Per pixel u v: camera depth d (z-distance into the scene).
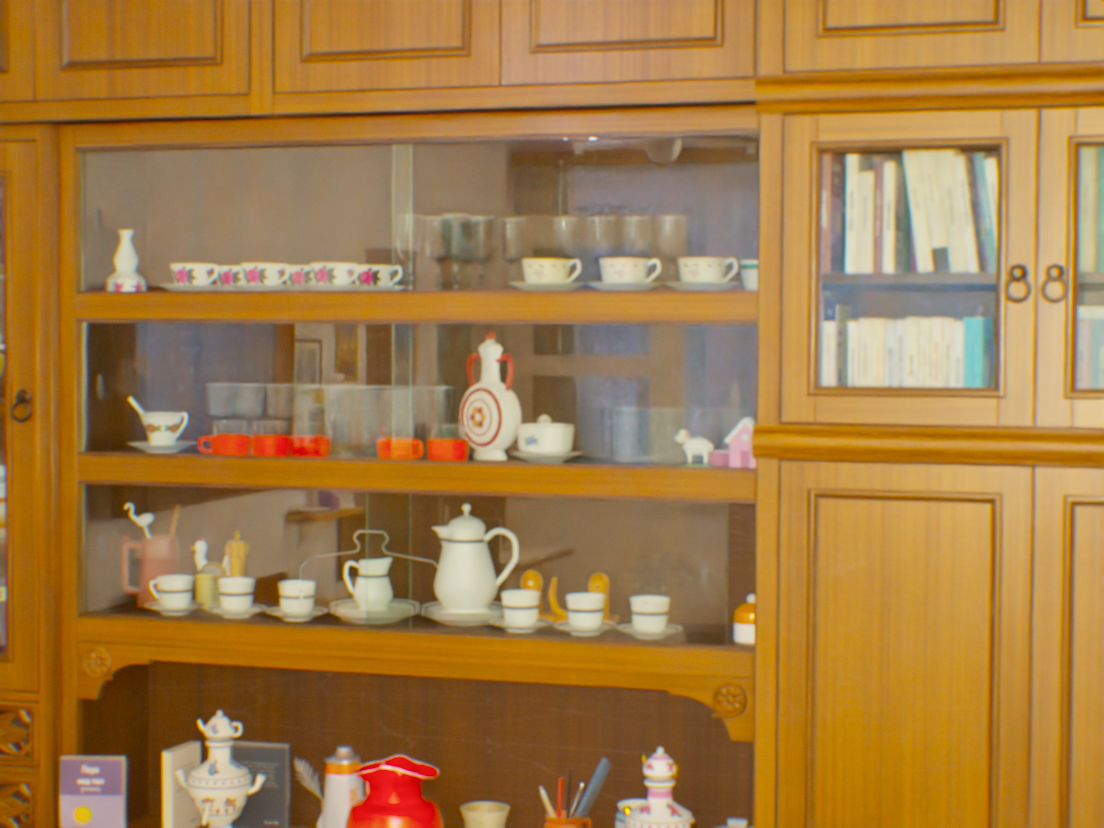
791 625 3.280
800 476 3.266
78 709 3.835
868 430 3.219
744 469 3.441
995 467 3.175
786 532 3.277
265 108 3.593
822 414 3.252
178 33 3.639
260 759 3.997
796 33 3.241
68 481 3.817
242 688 4.064
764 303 3.272
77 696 3.830
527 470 3.549
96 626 3.812
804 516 3.267
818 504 3.259
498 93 3.465
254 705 4.057
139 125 3.746
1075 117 3.119
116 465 3.786
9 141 3.808
